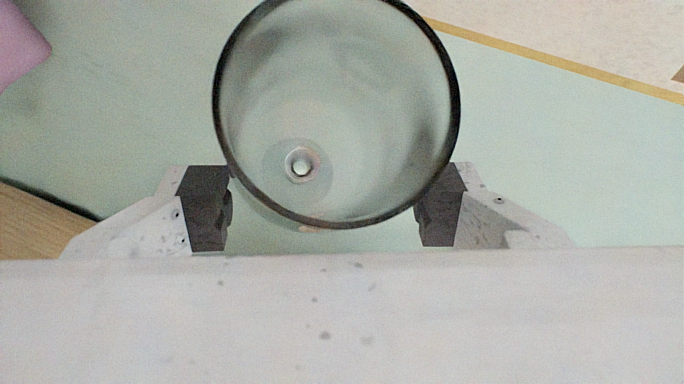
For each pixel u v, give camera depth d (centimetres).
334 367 6.1
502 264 7.8
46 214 80.5
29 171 77.8
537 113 26.3
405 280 7.4
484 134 29.3
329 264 7.7
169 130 45.8
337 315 6.8
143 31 34.6
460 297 7.1
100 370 6.0
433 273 7.5
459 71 26.1
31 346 6.3
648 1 19.3
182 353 6.2
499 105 26.9
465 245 11.8
